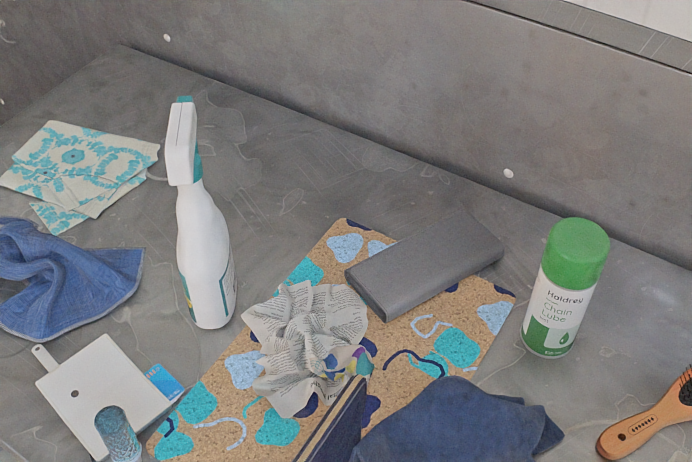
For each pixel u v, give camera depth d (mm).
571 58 860
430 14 928
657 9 763
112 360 831
